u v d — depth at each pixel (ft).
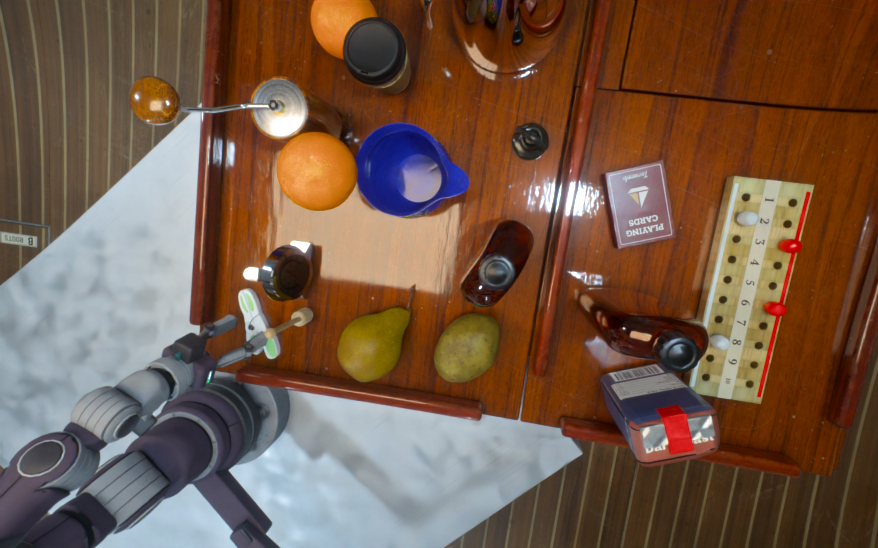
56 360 2.737
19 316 2.721
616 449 4.599
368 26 1.644
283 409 2.555
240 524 2.298
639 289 2.006
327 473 2.670
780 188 1.831
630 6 1.870
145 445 1.959
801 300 1.952
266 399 2.484
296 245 2.122
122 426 1.473
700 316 1.947
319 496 2.692
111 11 4.516
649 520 4.659
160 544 2.829
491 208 2.021
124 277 2.633
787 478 4.480
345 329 1.984
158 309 2.638
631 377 1.937
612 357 2.054
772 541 4.570
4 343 2.750
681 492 4.593
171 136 2.504
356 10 1.746
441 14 1.941
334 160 1.519
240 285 2.176
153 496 1.811
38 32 4.607
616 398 1.804
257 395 2.486
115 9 4.510
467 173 2.012
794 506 4.507
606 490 4.662
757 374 1.929
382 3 1.958
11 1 4.592
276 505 2.725
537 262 2.032
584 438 2.013
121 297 2.650
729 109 1.885
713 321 1.918
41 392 2.771
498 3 1.501
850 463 4.409
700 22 1.855
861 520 4.467
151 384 1.599
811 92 1.851
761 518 4.552
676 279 1.987
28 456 1.353
